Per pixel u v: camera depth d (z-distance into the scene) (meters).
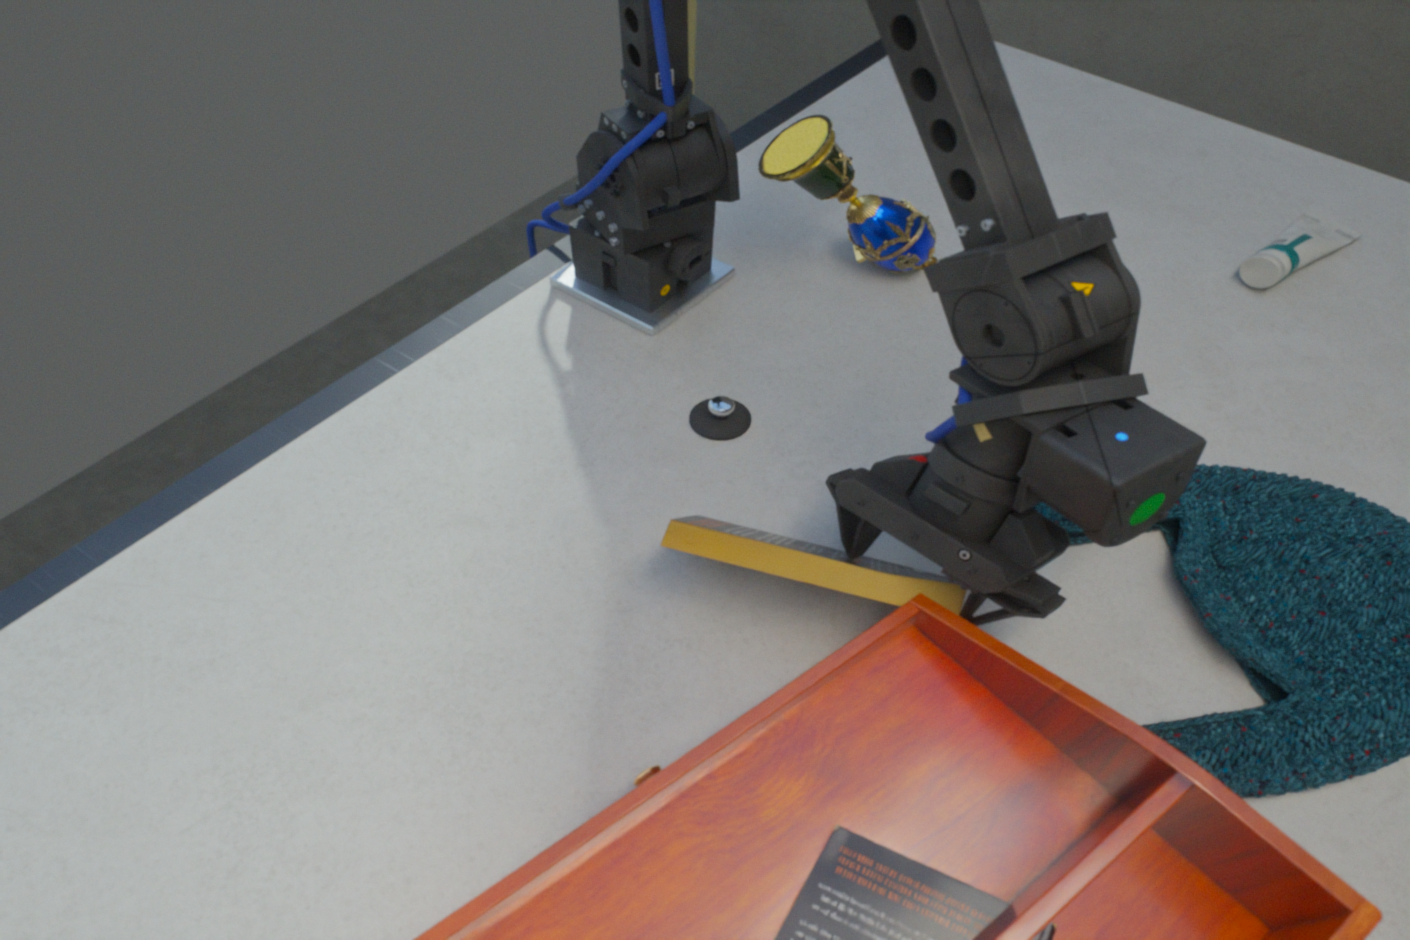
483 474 0.734
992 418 0.494
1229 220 0.984
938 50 0.429
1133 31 1.586
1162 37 1.567
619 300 0.846
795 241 0.928
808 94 1.099
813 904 0.464
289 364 1.898
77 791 0.572
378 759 0.593
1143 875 0.484
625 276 0.818
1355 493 0.736
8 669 0.618
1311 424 0.810
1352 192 1.026
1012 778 0.511
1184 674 0.658
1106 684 0.650
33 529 1.633
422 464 0.737
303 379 1.876
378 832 0.566
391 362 0.806
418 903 0.543
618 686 0.631
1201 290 0.912
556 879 0.468
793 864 0.478
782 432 0.775
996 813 0.499
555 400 0.785
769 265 0.904
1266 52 1.498
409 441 0.751
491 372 0.801
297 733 0.601
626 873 0.472
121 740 0.593
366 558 0.683
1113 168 1.032
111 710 0.604
